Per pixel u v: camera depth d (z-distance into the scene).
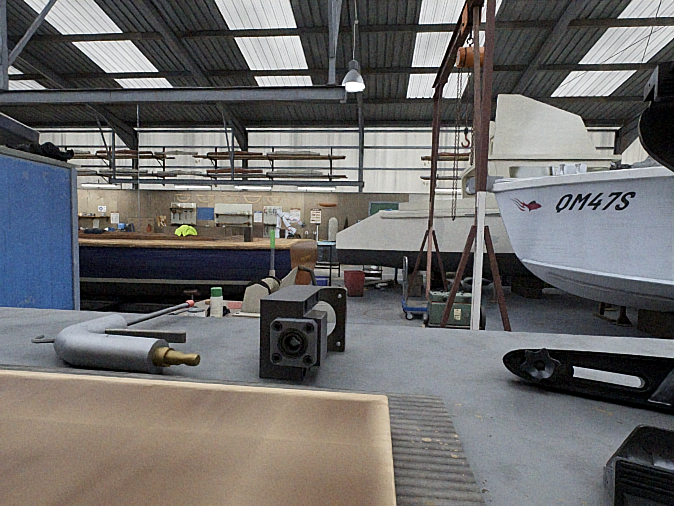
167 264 3.347
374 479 0.134
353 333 0.441
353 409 0.188
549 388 0.293
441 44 8.077
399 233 5.698
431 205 4.902
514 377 0.314
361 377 0.306
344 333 0.368
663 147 0.193
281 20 7.587
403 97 10.214
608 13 7.049
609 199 3.195
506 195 3.818
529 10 7.059
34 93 4.317
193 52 8.697
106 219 12.864
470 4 2.982
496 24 7.363
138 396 0.196
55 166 2.537
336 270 10.151
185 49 8.370
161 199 12.620
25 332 0.411
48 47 8.742
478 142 2.766
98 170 13.021
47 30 8.172
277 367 0.297
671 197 2.964
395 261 6.310
